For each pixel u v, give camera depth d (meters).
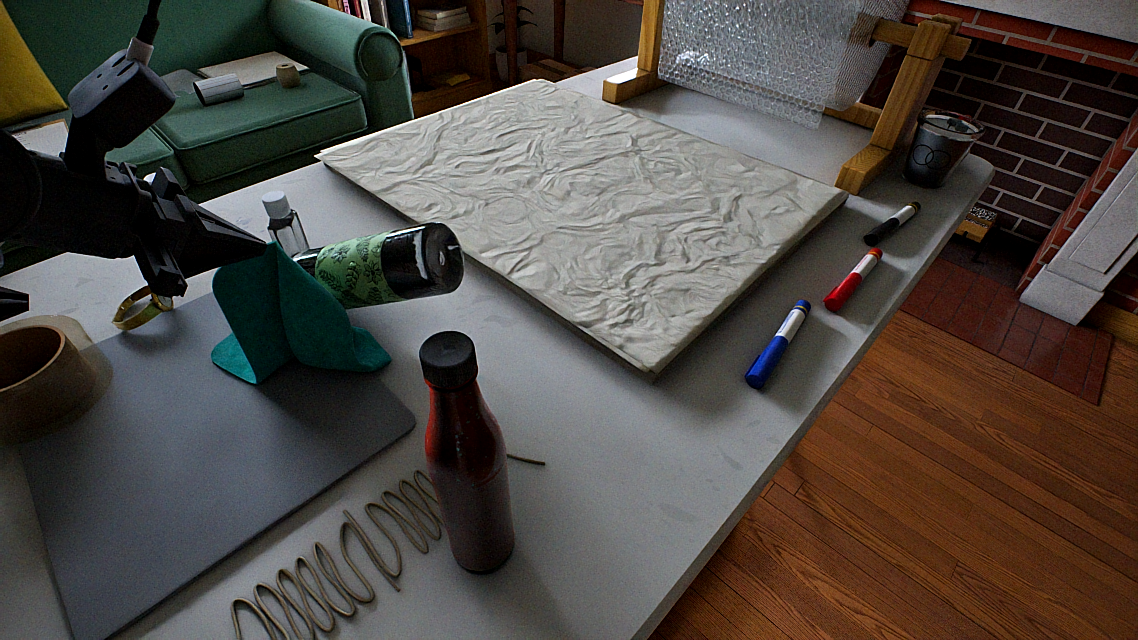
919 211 0.730
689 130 0.907
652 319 0.519
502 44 3.292
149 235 0.333
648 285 0.558
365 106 1.915
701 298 0.544
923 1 1.583
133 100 0.291
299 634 0.326
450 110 0.891
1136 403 1.432
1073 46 1.392
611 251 0.601
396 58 1.838
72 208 0.298
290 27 1.984
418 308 0.557
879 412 1.395
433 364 0.227
